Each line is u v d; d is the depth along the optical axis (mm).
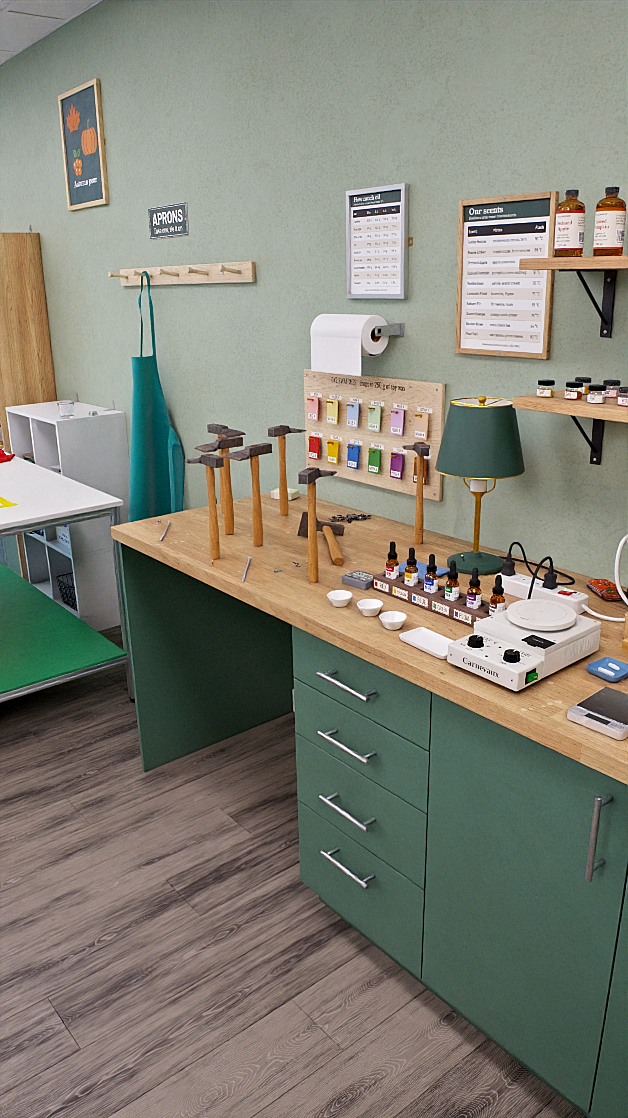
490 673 1523
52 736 3126
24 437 4233
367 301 2469
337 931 2154
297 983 1992
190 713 2951
